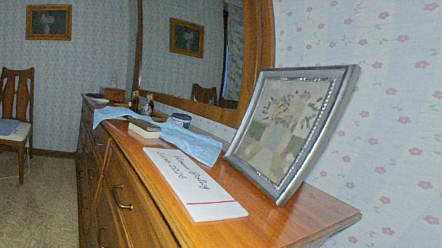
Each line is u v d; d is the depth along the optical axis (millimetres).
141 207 259
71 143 1830
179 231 125
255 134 171
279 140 110
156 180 224
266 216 76
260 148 150
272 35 154
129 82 1469
